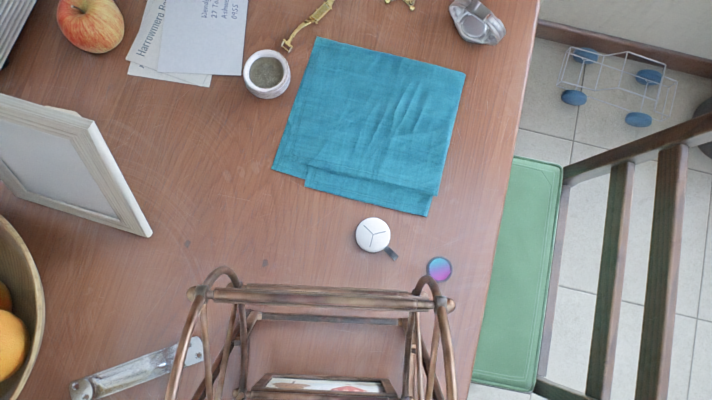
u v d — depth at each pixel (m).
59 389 0.616
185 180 0.665
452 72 0.689
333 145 0.671
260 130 0.678
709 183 1.444
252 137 0.677
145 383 0.618
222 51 0.695
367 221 0.648
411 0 0.708
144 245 0.649
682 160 0.698
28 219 0.654
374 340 0.629
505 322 0.918
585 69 1.506
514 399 1.332
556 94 1.491
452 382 0.296
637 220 1.423
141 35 0.700
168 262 0.645
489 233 0.655
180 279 0.641
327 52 0.697
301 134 0.675
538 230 0.950
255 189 0.664
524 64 0.699
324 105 0.681
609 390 0.746
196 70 0.690
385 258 0.648
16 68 0.693
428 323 0.634
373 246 0.641
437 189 0.657
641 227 1.419
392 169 0.665
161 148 0.673
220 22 0.703
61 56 0.697
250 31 0.705
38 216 0.655
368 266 0.646
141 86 0.689
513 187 0.963
